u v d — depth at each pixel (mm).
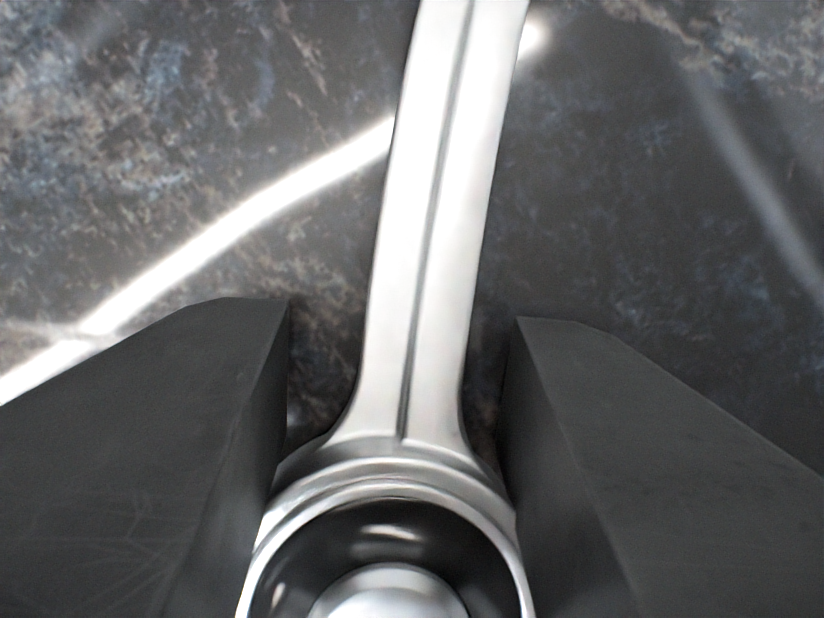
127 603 50
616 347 102
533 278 125
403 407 104
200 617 62
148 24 116
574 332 106
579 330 107
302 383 124
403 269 104
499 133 99
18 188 117
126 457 67
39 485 62
